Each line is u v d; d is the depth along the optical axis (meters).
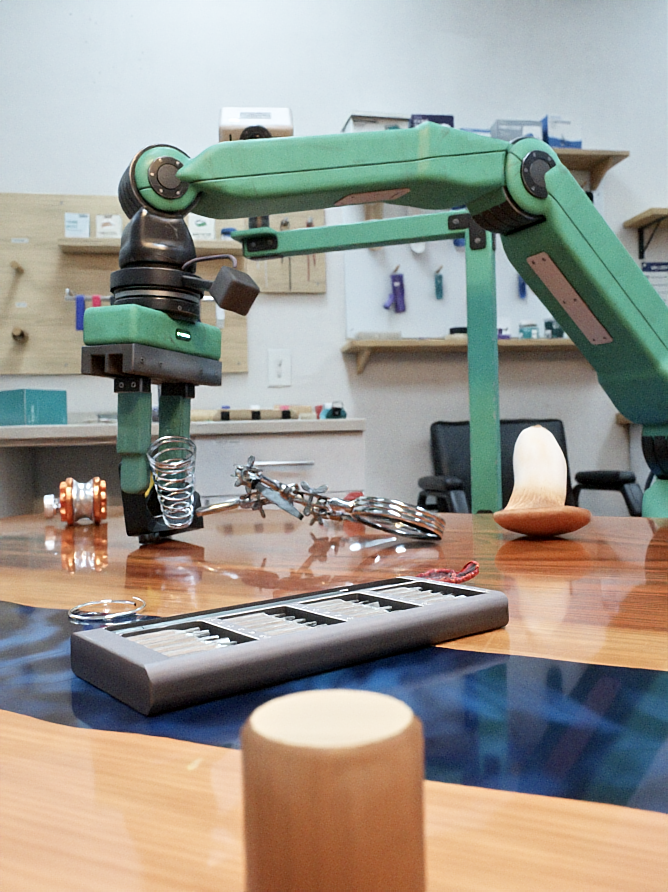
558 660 0.274
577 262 0.742
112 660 0.246
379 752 0.100
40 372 2.636
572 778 0.180
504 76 2.947
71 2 2.681
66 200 2.654
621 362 0.814
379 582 0.357
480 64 2.931
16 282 2.625
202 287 0.568
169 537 0.673
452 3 2.914
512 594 0.391
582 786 0.176
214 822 0.163
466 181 0.691
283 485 0.622
